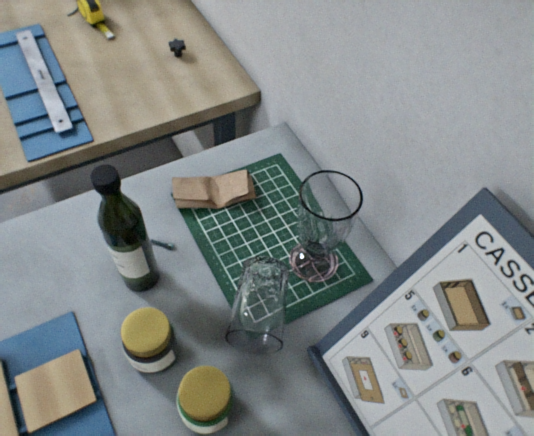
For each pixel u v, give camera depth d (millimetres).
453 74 517
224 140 1129
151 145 2029
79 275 746
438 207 626
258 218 816
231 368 675
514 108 465
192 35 1094
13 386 638
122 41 1072
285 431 632
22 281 737
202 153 896
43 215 805
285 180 865
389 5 565
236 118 1208
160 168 872
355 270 767
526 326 473
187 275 754
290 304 730
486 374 505
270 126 1030
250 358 684
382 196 737
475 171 543
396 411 588
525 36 426
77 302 721
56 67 1007
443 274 535
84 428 620
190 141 1767
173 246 782
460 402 527
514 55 443
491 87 479
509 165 497
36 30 1073
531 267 468
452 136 554
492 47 461
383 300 596
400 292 577
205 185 831
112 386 655
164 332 612
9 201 1841
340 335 649
